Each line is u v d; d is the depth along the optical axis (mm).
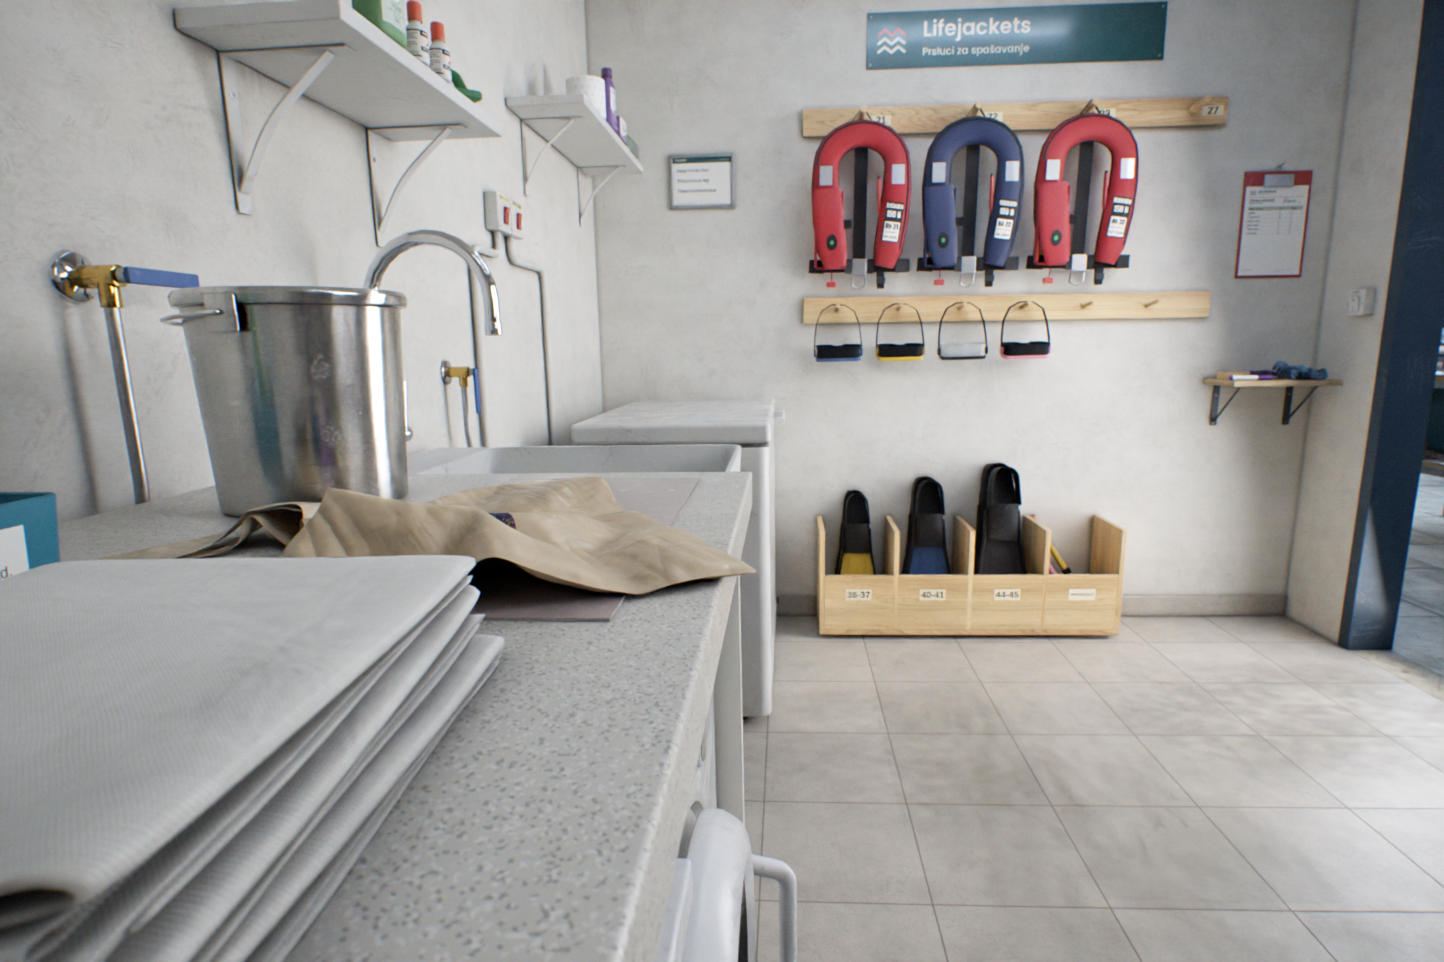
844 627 2740
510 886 195
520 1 1990
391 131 1263
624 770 249
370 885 195
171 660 226
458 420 1616
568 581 401
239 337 602
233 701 186
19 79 673
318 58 914
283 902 170
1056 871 1516
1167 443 2802
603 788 239
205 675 210
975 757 1948
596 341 2807
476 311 1679
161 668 220
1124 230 2567
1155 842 1597
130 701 198
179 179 861
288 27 856
